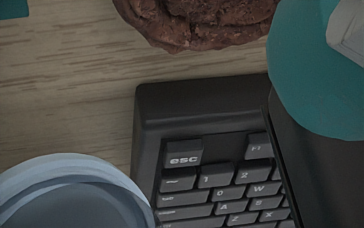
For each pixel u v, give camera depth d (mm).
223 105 348
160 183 379
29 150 382
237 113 346
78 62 334
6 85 338
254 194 408
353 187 159
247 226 448
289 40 82
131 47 332
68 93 350
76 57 331
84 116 367
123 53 335
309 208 167
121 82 351
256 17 312
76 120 368
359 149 165
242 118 347
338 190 159
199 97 349
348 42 65
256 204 419
